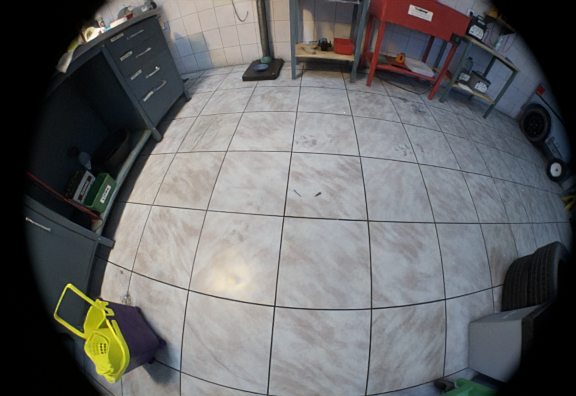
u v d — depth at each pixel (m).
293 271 0.726
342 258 0.749
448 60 0.999
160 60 0.893
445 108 1.359
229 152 1.037
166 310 0.620
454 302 0.615
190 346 0.555
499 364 0.279
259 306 0.657
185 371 0.493
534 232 0.727
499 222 0.791
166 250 0.755
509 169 1.020
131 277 0.674
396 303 0.646
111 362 0.256
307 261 0.746
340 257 0.751
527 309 0.325
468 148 1.098
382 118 1.196
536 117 1.103
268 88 1.390
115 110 0.821
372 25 1.221
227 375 0.508
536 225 0.751
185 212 0.853
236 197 0.892
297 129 1.120
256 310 0.649
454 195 0.890
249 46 1.522
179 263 0.729
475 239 0.754
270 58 1.579
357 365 0.532
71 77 0.472
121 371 0.270
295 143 1.060
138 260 0.720
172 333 0.573
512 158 1.096
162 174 0.976
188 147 1.075
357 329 0.607
